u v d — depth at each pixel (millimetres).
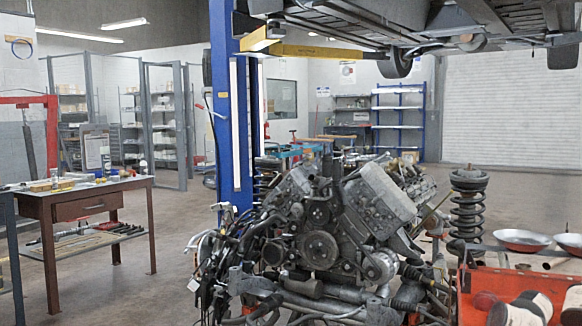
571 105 8628
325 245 1871
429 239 4317
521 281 1290
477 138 9598
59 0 10014
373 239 1938
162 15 12498
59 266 3743
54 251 2833
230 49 3589
